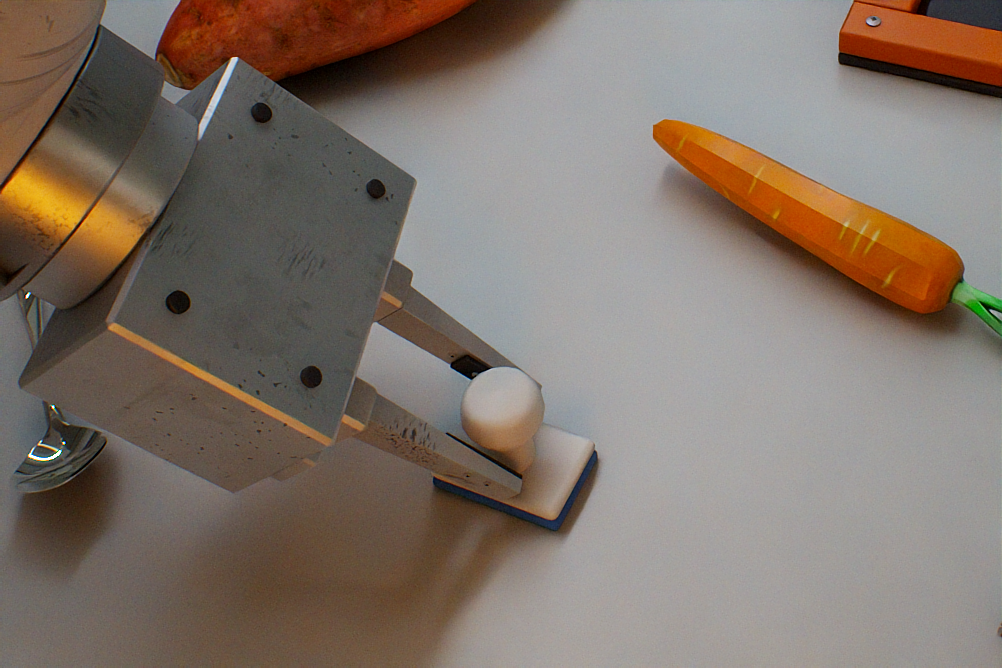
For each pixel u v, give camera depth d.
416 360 0.502
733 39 0.626
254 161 0.388
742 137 0.581
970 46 0.590
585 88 0.605
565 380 0.494
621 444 0.475
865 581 0.437
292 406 0.364
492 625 0.429
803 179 0.521
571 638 0.425
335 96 0.604
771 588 0.436
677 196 0.557
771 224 0.526
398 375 0.497
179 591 0.439
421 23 0.603
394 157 0.576
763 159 0.530
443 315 0.443
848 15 0.607
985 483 0.461
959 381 0.490
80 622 0.432
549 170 0.569
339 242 0.399
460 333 0.446
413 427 0.416
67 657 0.424
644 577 0.439
